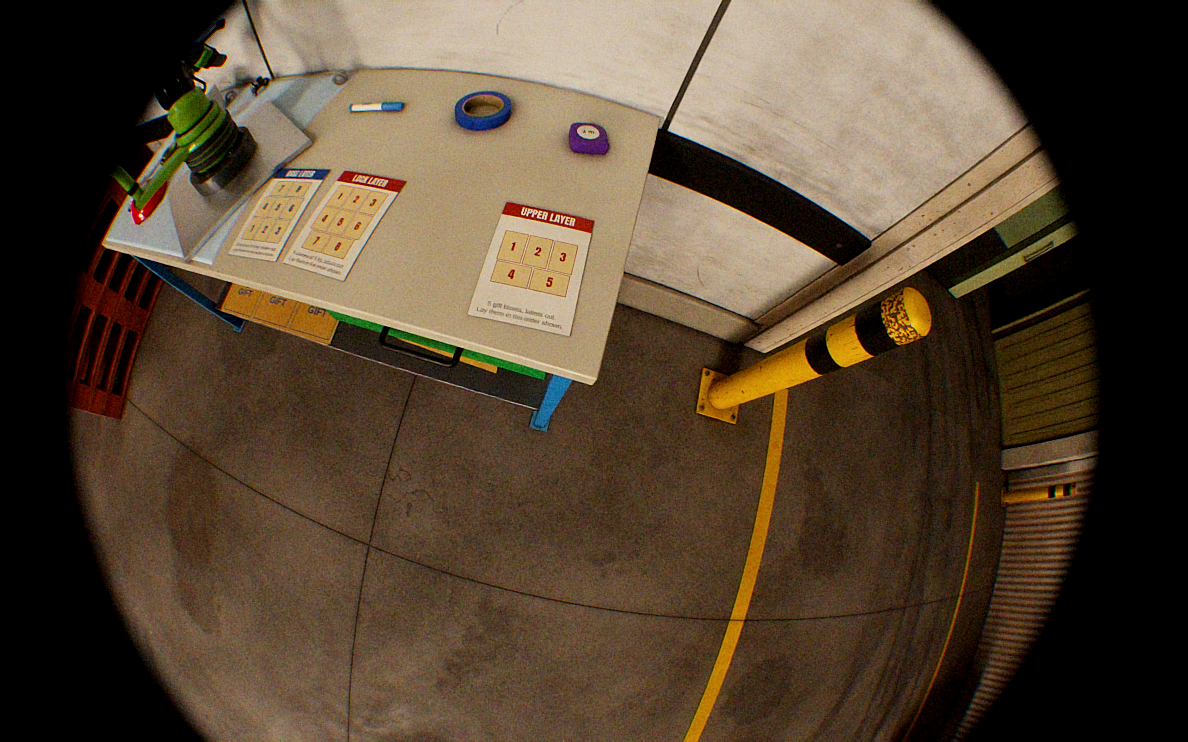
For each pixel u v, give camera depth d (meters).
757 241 0.998
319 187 0.507
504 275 0.525
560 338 0.522
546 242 0.549
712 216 0.962
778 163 0.705
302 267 0.471
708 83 0.567
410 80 0.597
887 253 0.793
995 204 0.420
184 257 0.410
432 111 0.581
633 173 0.616
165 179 0.307
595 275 0.553
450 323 0.499
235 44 0.376
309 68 0.564
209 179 0.406
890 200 0.641
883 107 0.432
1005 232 1.342
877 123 0.475
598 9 0.452
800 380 1.011
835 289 1.031
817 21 0.334
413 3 0.433
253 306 1.048
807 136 0.598
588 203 0.582
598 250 0.564
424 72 0.609
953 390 1.970
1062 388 1.350
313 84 0.560
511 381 1.178
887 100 0.411
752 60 0.477
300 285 0.468
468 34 0.531
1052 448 1.387
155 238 0.408
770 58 0.457
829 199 0.739
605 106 0.654
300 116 0.533
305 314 1.087
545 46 0.557
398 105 0.556
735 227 0.974
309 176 0.505
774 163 0.710
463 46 0.563
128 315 0.897
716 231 1.018
